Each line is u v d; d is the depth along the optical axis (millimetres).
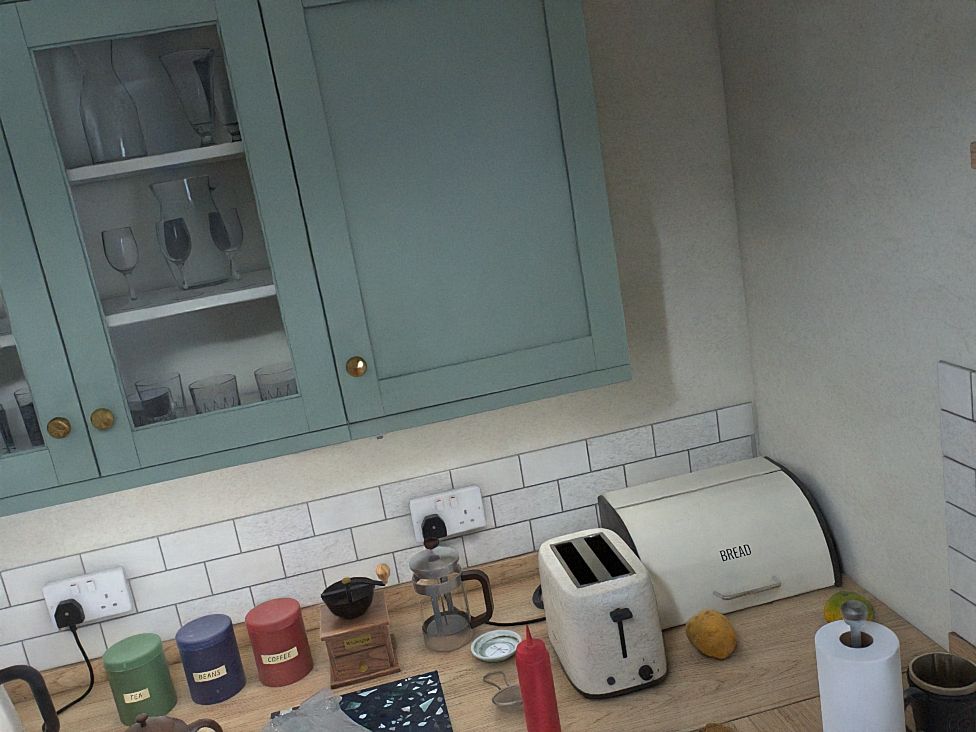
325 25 1393
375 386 1510
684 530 1731
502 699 1549
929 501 1459
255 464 1835
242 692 1722
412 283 1496
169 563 1831
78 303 1399
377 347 1506
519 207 1504
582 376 1579
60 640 1821
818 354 1706
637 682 1509
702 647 1568
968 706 1244
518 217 1507
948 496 1391
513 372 1550
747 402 2006
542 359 1555
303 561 1882
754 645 1592
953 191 1258
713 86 1858
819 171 1576
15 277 1375
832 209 1561
